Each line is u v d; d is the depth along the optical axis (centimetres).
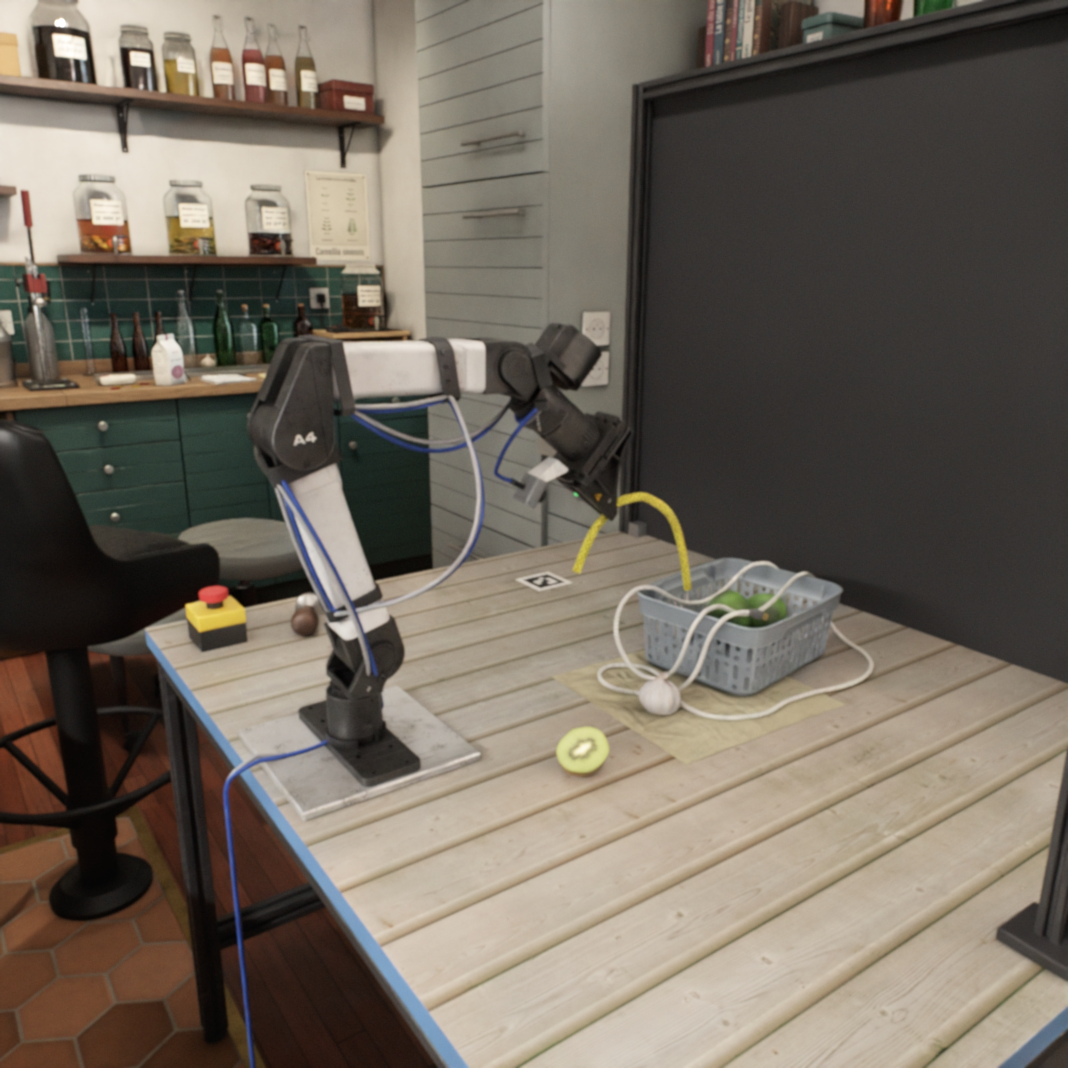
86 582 160.2
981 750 106.8
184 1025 164.2
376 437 369.9
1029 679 125.2
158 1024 164.5
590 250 223.7
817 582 133.1
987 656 132.5
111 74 337.2
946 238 127.9
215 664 128.8
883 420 140.6
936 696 120.1
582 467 109.5
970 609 133.8
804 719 113.8
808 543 156.3
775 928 78.0
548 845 88.9
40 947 182.9
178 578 177.4
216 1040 160.5
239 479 341.4
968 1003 70.3
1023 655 128.4
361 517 374.2
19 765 248.6
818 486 152.7
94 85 316.2
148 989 172.3
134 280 356.6
